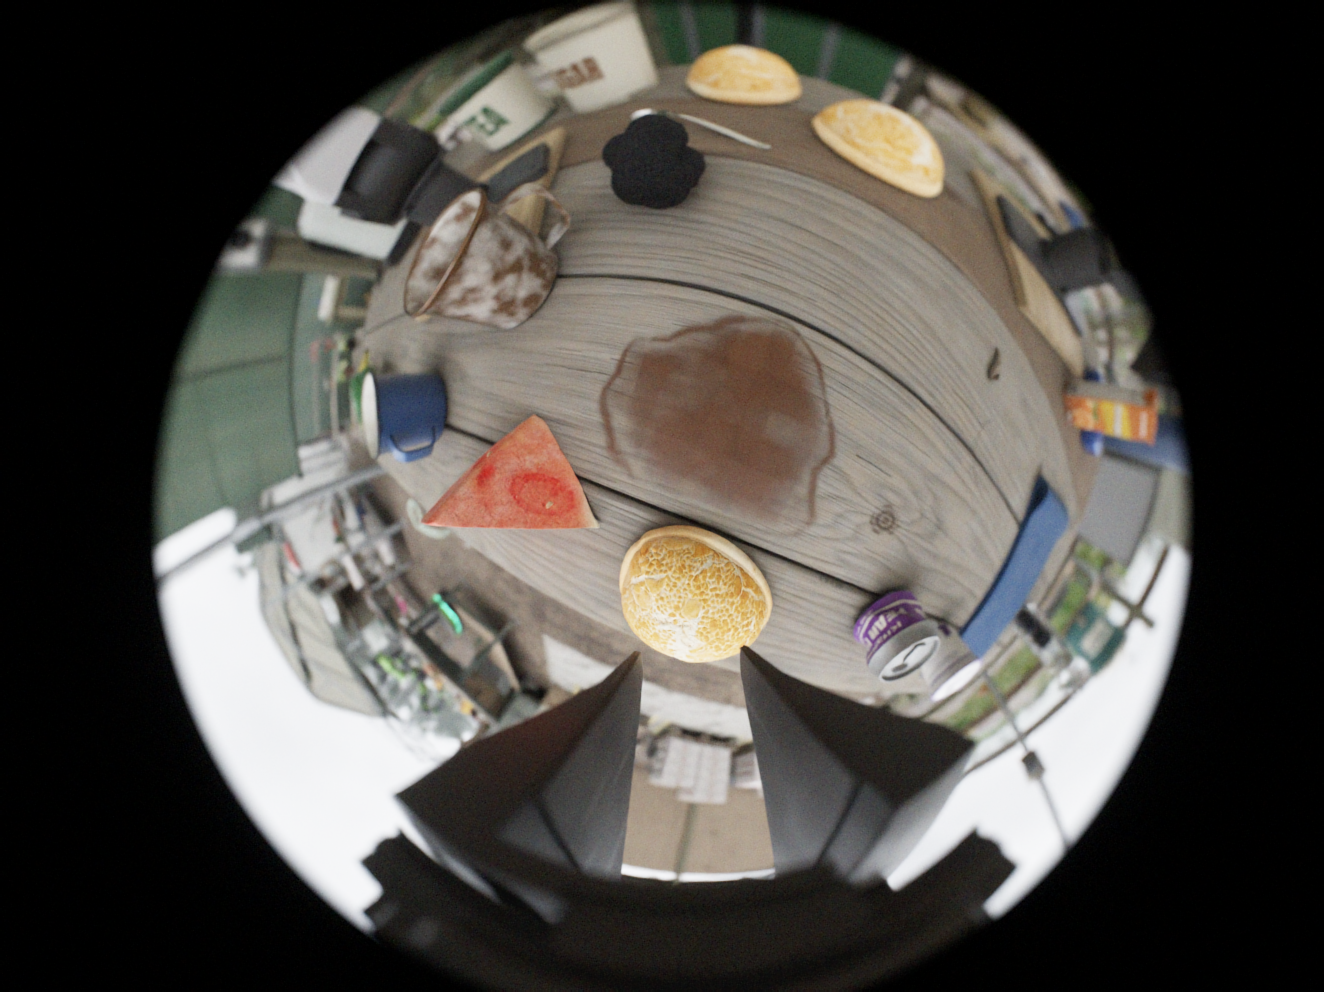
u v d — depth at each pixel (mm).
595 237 87
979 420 72
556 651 1669
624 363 122
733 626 126
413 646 1002
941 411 85
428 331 130
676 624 125
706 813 1258
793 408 113
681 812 1251
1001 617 102
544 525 131
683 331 109
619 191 53
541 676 2080
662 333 112
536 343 125
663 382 122
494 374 139
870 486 117
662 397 126
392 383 94
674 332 110
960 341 58
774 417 117
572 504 151
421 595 2547
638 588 137
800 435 118
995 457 74
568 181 57
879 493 117
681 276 96
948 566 117
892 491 114
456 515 93
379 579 4548
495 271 63
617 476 151
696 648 129
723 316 102
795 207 55
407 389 109
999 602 99
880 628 122
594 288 105
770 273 84
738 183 53
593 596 199
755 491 135
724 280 92
